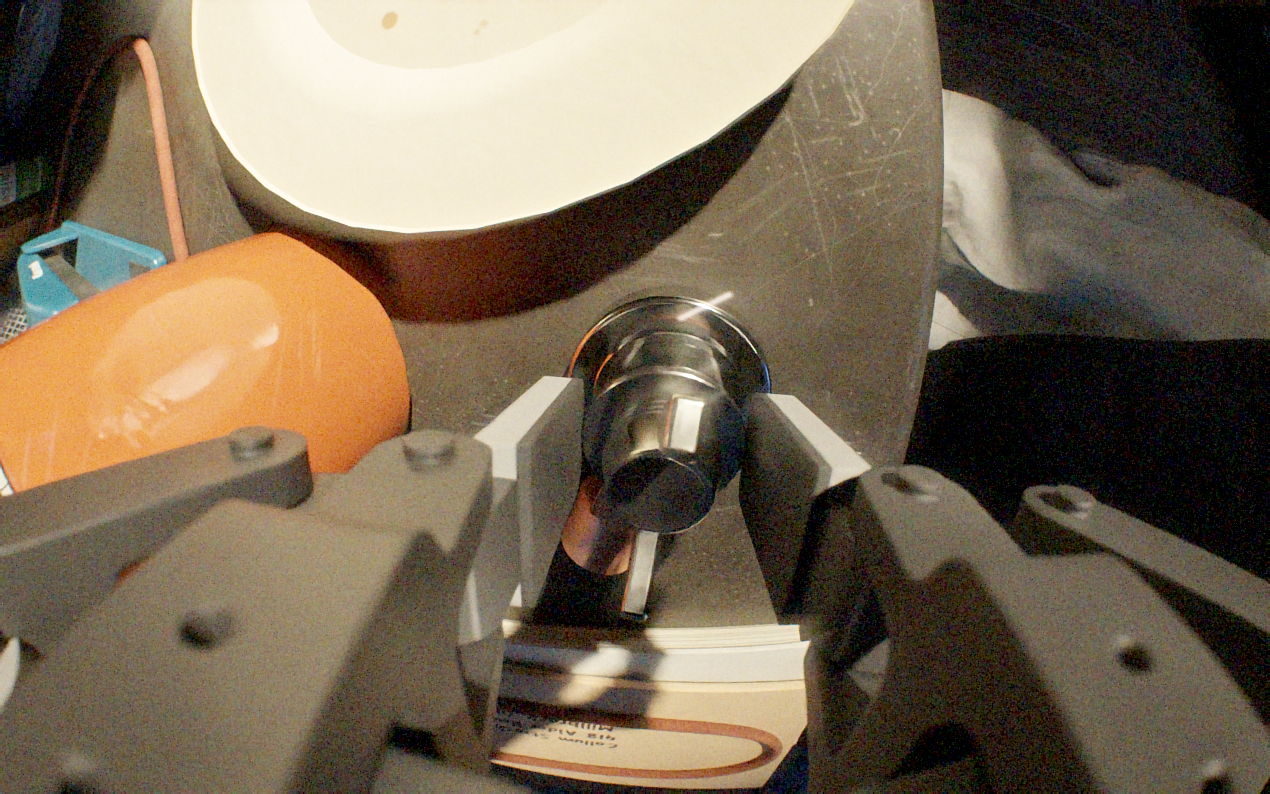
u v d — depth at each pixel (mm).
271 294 74
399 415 109
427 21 73
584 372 98
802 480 50
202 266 66
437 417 121
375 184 79
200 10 58
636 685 141
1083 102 526
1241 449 80
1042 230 247
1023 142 255
